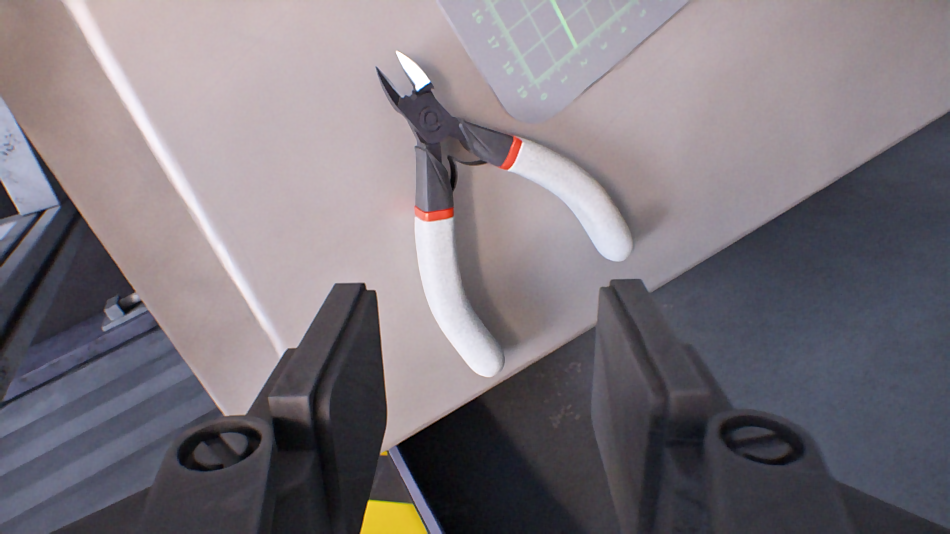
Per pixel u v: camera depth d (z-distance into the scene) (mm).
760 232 596
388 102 197
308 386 77
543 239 241
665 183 258
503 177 224
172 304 286
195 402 525
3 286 386
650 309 96
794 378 430
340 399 83
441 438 495
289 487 71
